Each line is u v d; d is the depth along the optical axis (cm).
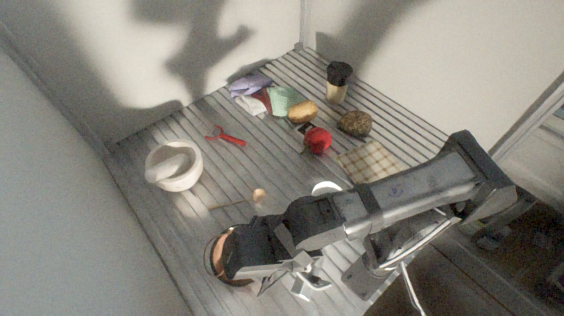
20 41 63.9
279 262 39.2
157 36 83.1
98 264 32.9
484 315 127.1
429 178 36.5
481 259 126.0
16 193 25.7
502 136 81.5
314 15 113.0
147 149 95.8
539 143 80.5
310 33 120.3
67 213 34.1
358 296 66.4
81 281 26.4
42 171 35.4
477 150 36.1
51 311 19.6
